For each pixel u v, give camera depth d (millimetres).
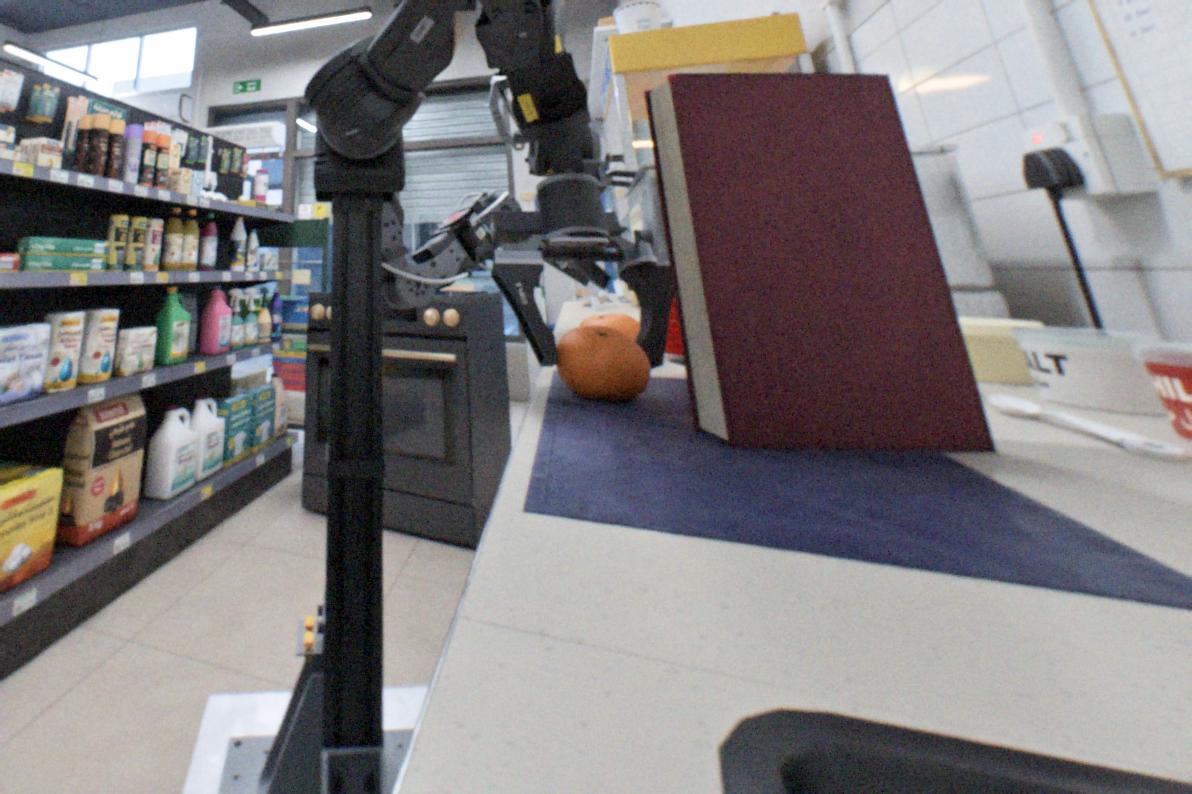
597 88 3792
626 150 1295
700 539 204
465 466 2105
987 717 123
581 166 512
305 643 561
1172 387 333
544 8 428
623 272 479
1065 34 655
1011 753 78
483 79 5205
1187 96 523
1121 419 375
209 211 2678
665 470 272
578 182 496
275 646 1512
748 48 1264
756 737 80
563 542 201
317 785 524
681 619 157
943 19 855
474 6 449
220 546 2053
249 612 1660
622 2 4504
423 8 466
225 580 1830
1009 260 774
